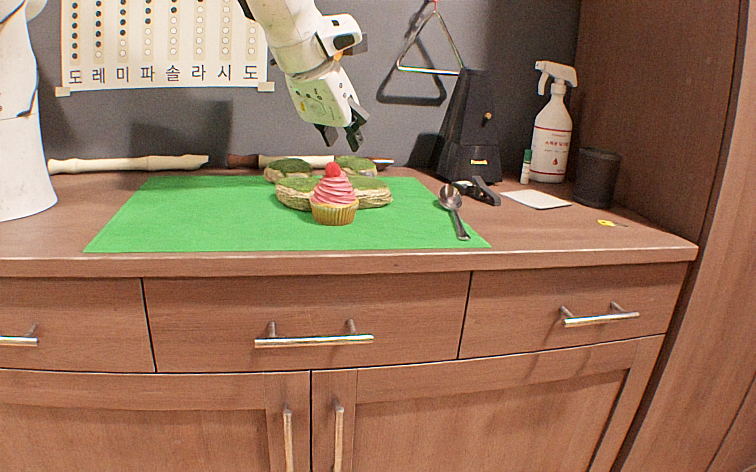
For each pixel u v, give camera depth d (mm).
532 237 642
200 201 692
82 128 851
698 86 653
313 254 537
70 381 542
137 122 873
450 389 663
